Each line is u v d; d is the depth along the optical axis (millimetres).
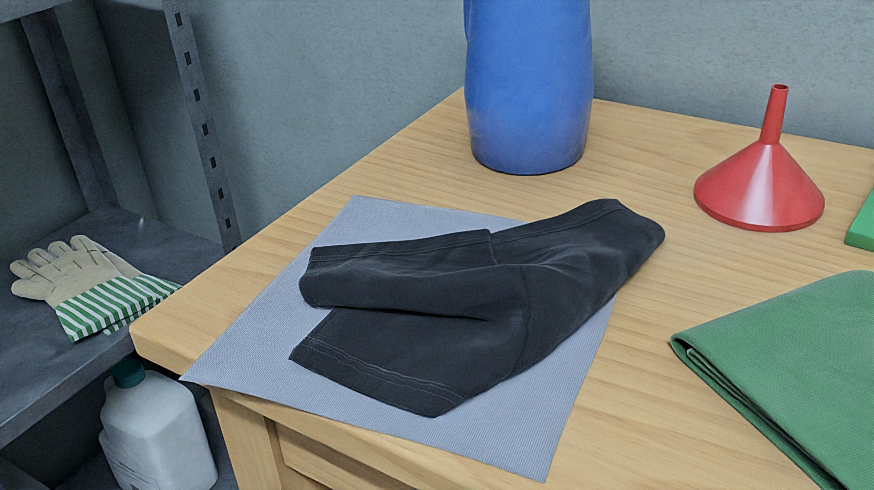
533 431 439
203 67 1160
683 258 570
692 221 611
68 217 1284
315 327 518
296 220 642
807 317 483
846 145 701
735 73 747
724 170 618
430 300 500
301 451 572
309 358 492
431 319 512
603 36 799
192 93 1005
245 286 569
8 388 945
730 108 767
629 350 491
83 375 976
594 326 511
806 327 476
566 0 606
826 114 722
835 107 714
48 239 1225
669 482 406
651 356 486
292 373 489
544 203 644
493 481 413
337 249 593
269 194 1232
